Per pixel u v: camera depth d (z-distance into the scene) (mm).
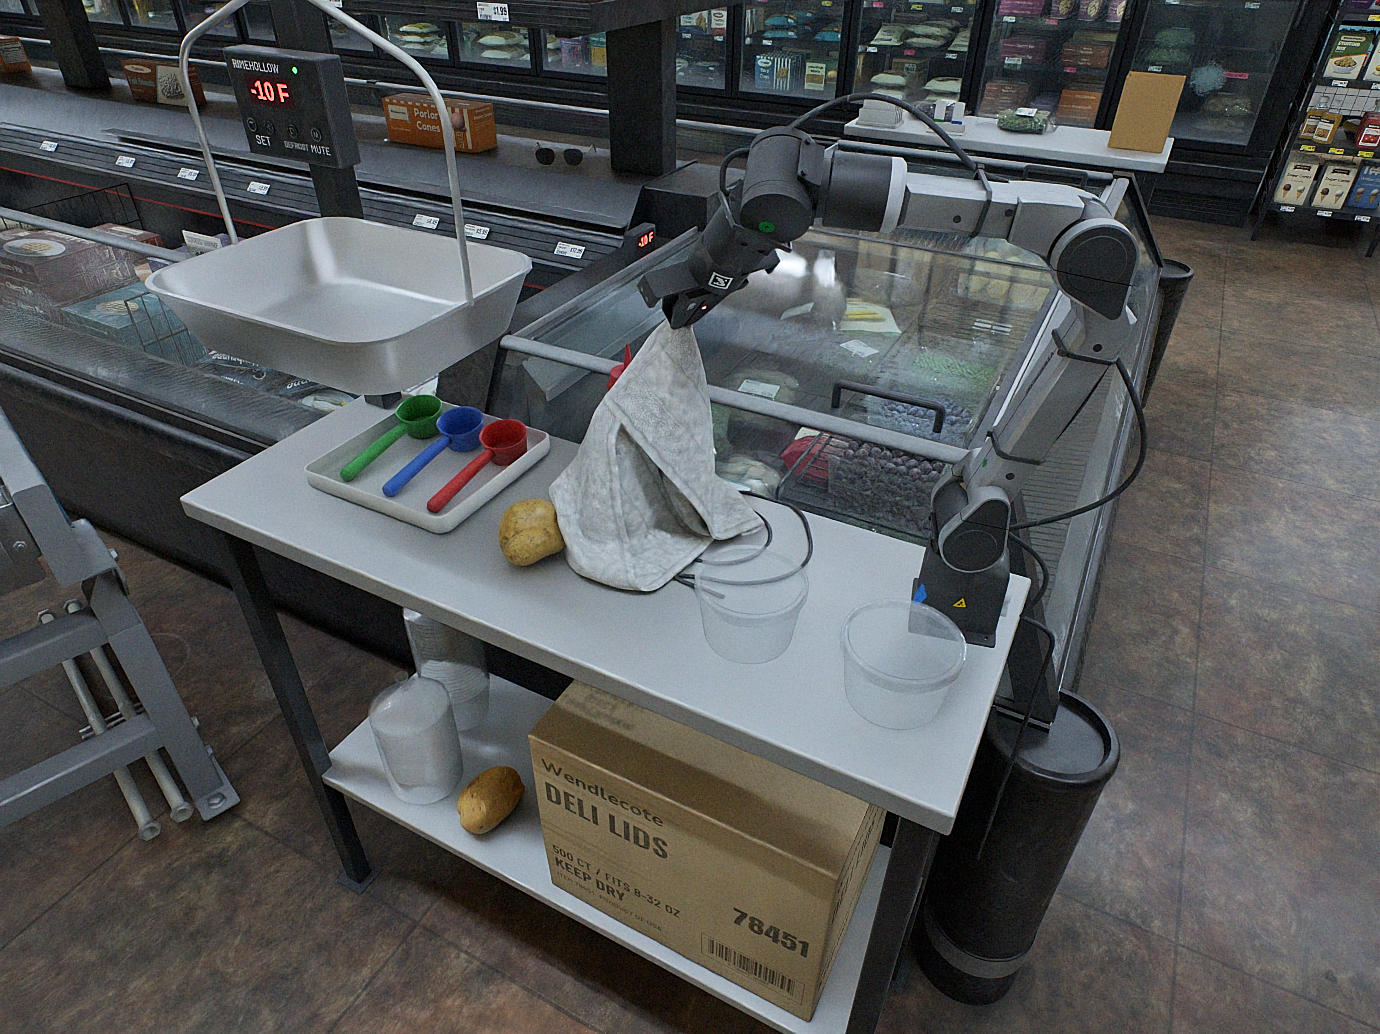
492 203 2146
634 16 1746
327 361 830
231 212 2667
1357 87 4184
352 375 832
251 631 1250
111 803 1759
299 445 1214
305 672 2057
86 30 2866
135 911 1574
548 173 2135
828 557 1021
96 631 1484
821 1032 1120
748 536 1053
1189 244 4647
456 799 1400
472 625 936
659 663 879
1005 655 893
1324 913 1594
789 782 1027
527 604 949
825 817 989
